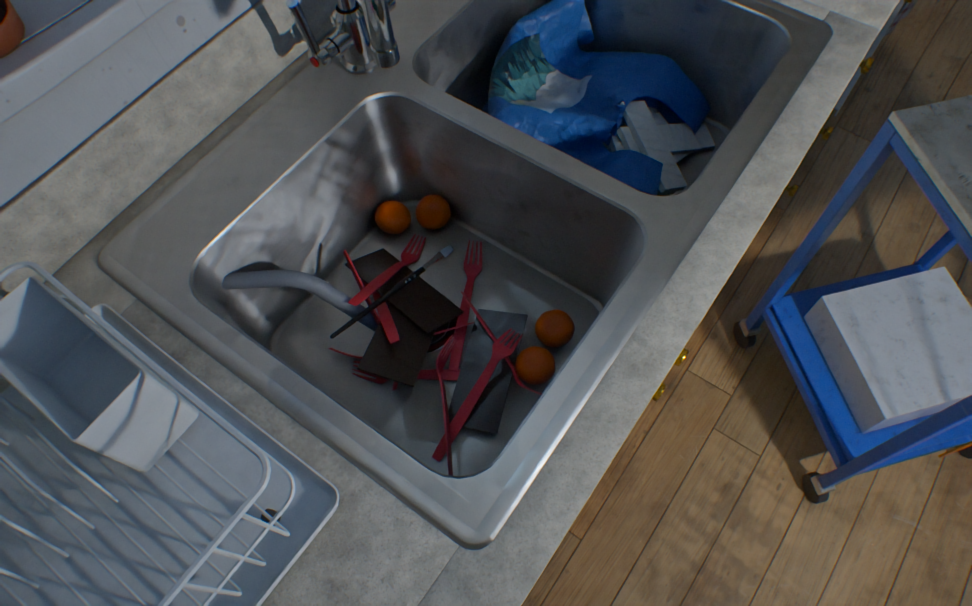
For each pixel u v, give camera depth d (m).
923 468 1.464
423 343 0.819
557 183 0.750
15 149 0.598
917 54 2.083
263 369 0.636
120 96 0.659
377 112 0.825
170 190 0.743
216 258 0.724
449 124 0.793
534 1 1.016
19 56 0.565
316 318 0.890
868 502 1.434
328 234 0.873
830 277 1.705
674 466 1.489
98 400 0.601
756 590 1.365
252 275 0.748
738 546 1.404
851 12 0.853
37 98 0.579
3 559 0.558
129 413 0.510
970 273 1.697
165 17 0.655
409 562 0.550
